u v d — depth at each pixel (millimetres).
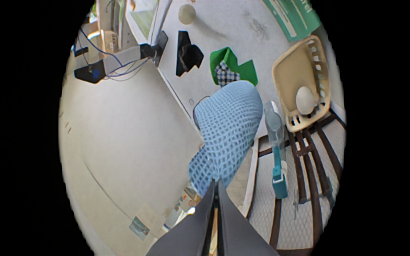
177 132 1483
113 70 223
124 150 873
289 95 208
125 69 1064
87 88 524
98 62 137
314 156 99
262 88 267
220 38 263
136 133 1042
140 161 990
